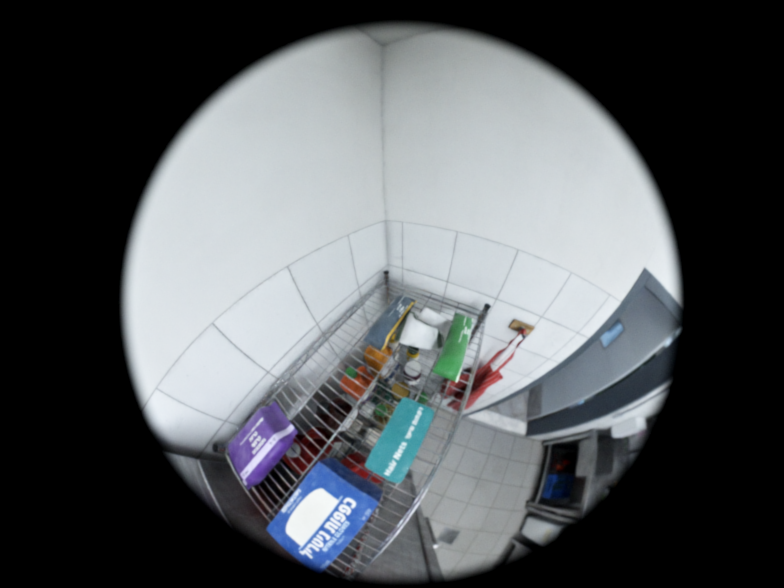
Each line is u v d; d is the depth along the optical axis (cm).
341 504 9.7
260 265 22.0
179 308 8.6
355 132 24.6
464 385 95.6
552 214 24.6
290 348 34.1
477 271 47.6
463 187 33.8
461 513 61.8
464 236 42.8
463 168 30.2
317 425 52.9
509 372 67.6
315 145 19.5
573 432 65.0
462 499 75.8
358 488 12.5
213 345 15.2
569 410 76.3
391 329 38.1
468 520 52.7
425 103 20.3
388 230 55.3
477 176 29.9
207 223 10.2
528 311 44.5
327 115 16.4
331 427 37.7
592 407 51.1
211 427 11.6
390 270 68.0
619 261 15.8
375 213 46.8
